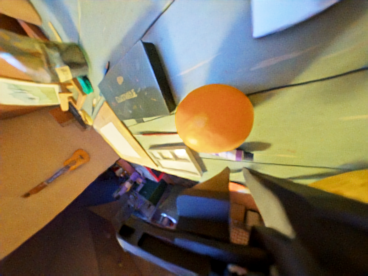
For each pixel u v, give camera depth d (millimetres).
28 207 673
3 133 612
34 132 719
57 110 744
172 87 145
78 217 2222
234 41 81
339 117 72
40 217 713
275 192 54
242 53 84
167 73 135
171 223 2324
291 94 83
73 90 390
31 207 683
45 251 1322
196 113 75
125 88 164
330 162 95
